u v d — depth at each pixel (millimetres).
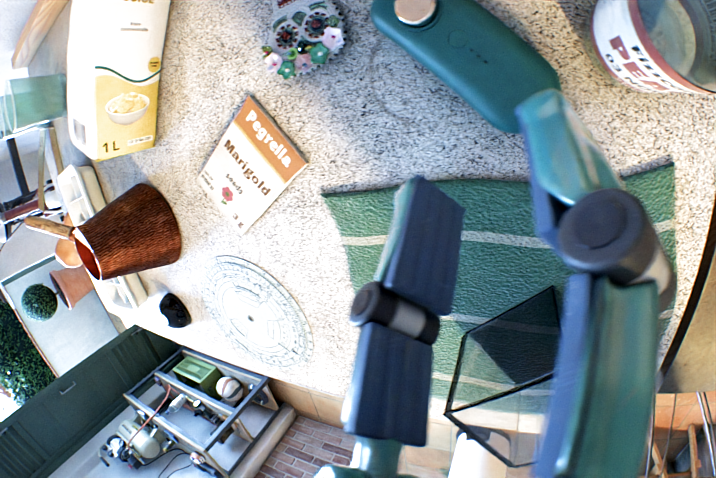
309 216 245
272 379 2151
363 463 64
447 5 126
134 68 218
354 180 217
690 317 186
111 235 269
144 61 223
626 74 100
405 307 89
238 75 218
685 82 65
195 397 1953
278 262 281
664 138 127
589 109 141
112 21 175
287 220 256
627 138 138
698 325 181
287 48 186
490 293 208
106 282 451
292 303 295
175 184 300
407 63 171
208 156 264
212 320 379
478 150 176
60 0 261
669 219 138
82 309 3153
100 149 229
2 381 2453
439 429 1662
